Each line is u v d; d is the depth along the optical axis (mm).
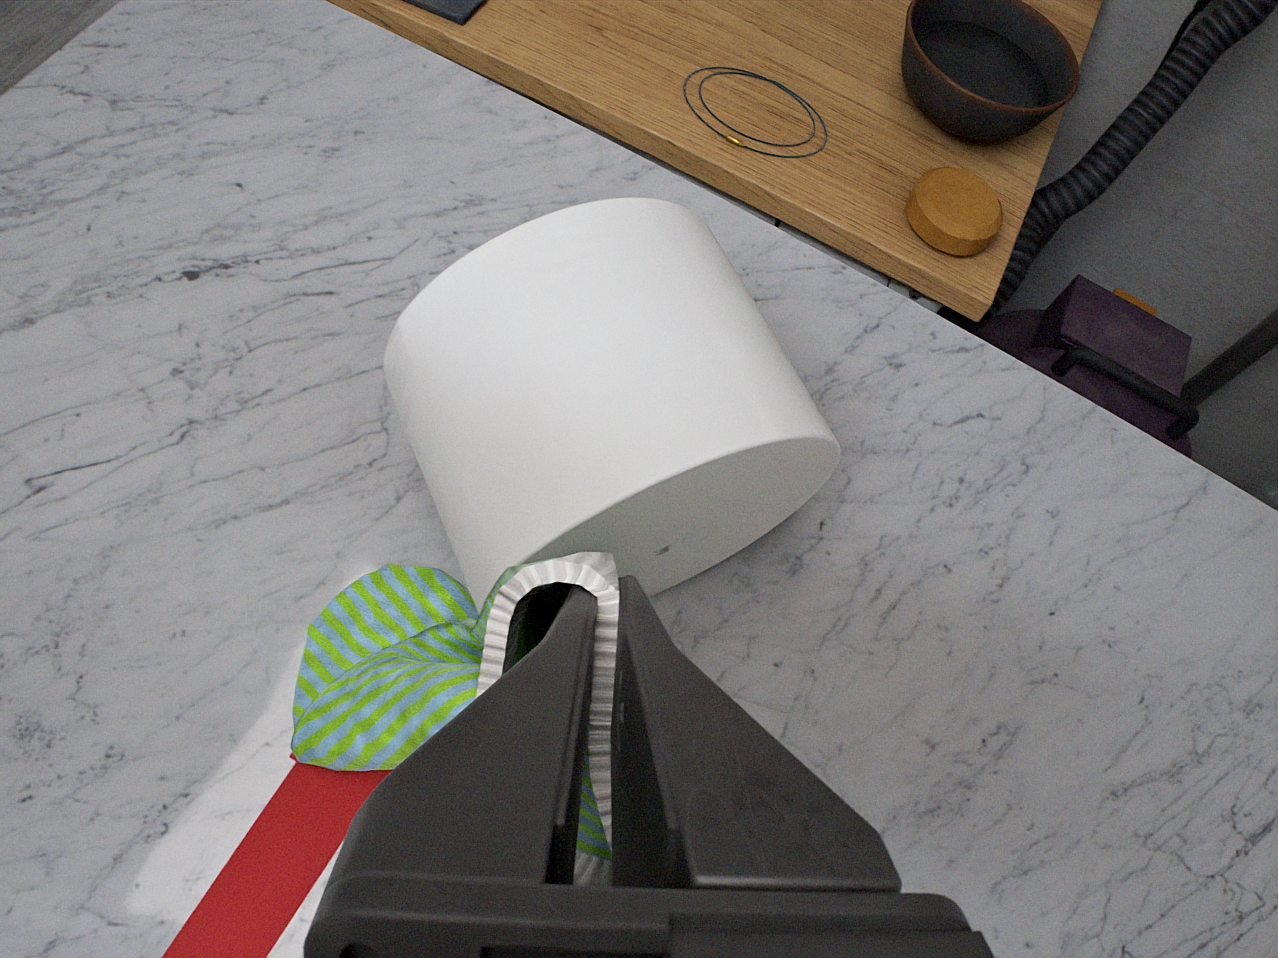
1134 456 448
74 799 316
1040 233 870
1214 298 1182
